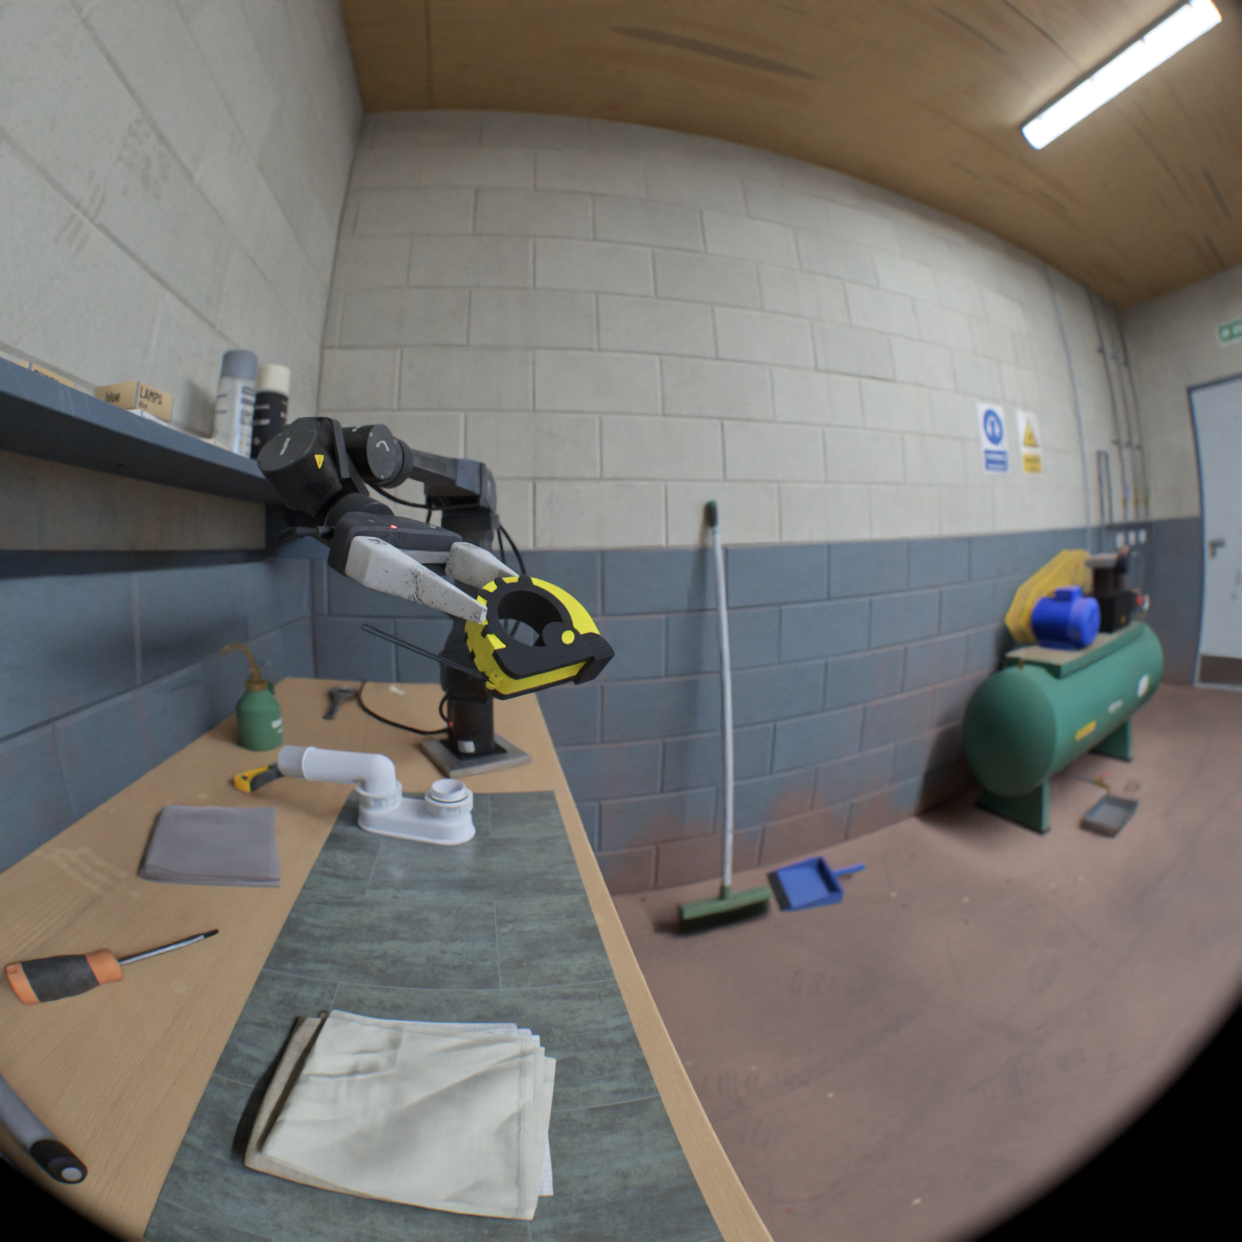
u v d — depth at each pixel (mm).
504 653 309
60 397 245
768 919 1211
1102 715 1144
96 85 341
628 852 1469
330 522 420
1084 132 1008
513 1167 108
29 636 368
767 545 1617
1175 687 1625
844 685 1610
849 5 961
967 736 1489
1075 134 1049
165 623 670
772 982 921
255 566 1046
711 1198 75
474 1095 163
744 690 1562
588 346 1595
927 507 1717
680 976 1015
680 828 1497
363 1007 240
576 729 1488
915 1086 394
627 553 1553
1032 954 608
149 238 564
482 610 315
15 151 262
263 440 798
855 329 1742
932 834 1435
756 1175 304
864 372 1726
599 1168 110
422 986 274
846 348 1724
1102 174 1165
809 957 986
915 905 1065
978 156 1454
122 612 559
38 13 186
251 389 749
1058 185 1395
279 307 1127
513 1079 180
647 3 1121
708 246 1686
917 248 1846
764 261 1712
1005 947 698
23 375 206
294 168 1072
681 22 1186
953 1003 599
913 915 1021
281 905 346
